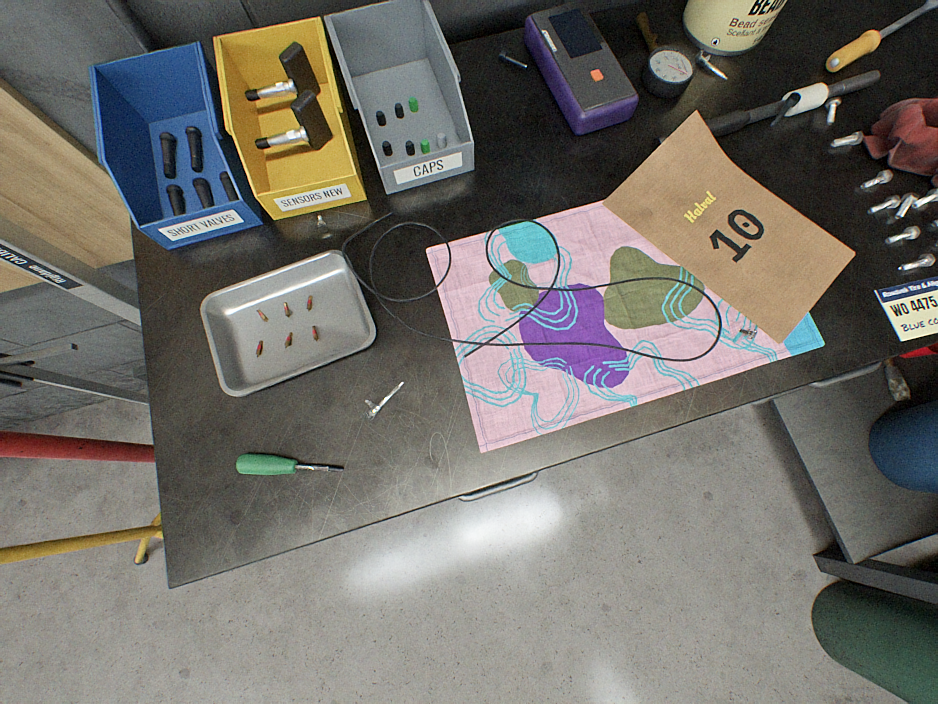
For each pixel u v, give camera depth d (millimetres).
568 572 1195
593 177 479
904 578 948
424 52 509
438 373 417
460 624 1158
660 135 470
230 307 427
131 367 1165
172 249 451
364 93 503
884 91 514
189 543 375
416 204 468
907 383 1203
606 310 434
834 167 485
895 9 550
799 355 425
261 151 470
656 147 478
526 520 1230
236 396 387
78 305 857
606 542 1216
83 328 934
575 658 1139
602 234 457
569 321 431
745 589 1186
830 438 1161
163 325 428
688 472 1269
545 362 419
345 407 408
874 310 438
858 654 1018
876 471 1138
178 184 467
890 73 522
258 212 455
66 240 674
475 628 1156
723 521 1233
